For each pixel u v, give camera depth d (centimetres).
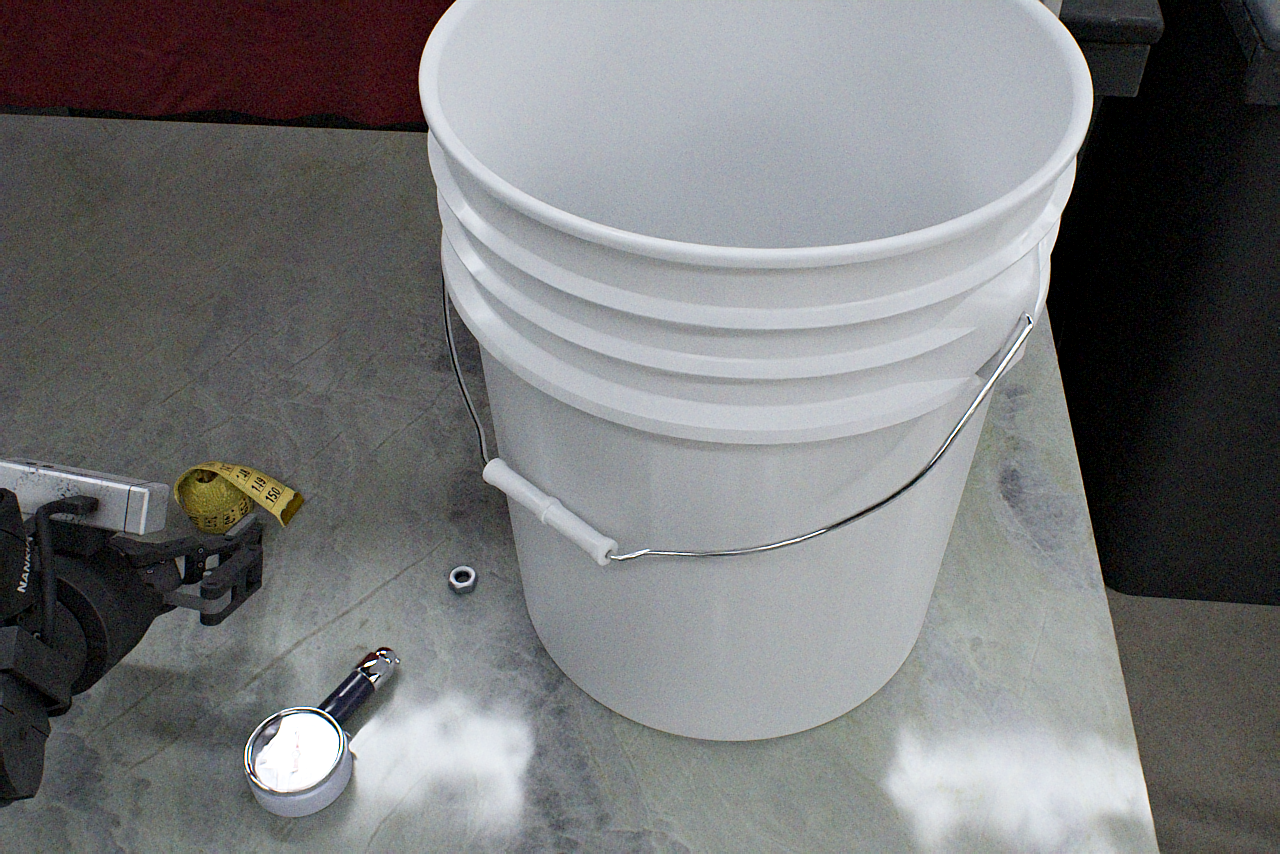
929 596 77.4
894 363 55.4
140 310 104.3
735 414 55.6
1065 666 79.8
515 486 65.9
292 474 91.4
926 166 74.2
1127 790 73.8
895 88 73.2
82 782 74.3
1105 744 76.0
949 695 78.4
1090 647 80.8
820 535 58.8
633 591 67.2
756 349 53.2
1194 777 164.2
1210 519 170.9
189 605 74.0
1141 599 184.2
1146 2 120.6
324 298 105.3
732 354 53.5
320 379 98.4
